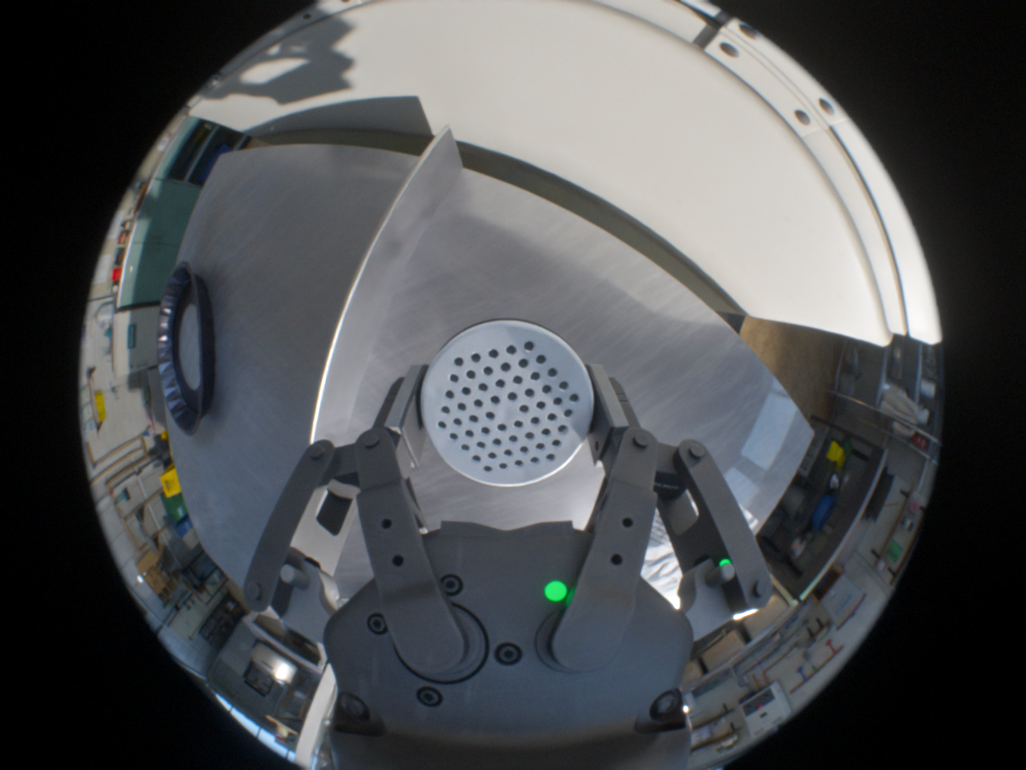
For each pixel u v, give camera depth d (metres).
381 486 0.058
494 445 0.097
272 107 0.094
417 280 0.226
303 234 0.209
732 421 0.260
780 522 1.417
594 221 0.282
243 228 0.197
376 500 0.054
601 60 0.056
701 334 0.237
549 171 0.210
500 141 0.183
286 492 0.056
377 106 0.142
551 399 0.092
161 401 0.860
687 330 0.237
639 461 0.069
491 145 0.195
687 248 0.213
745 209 0.107
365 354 0.230
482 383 0.093
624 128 0.107
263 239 0.205
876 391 0.691
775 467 0.280
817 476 1.214
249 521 0.304
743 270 0.174
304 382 0.246
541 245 0.221
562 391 0.092
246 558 0.340
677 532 0.068
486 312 0.234
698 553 0.056
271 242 0.207
